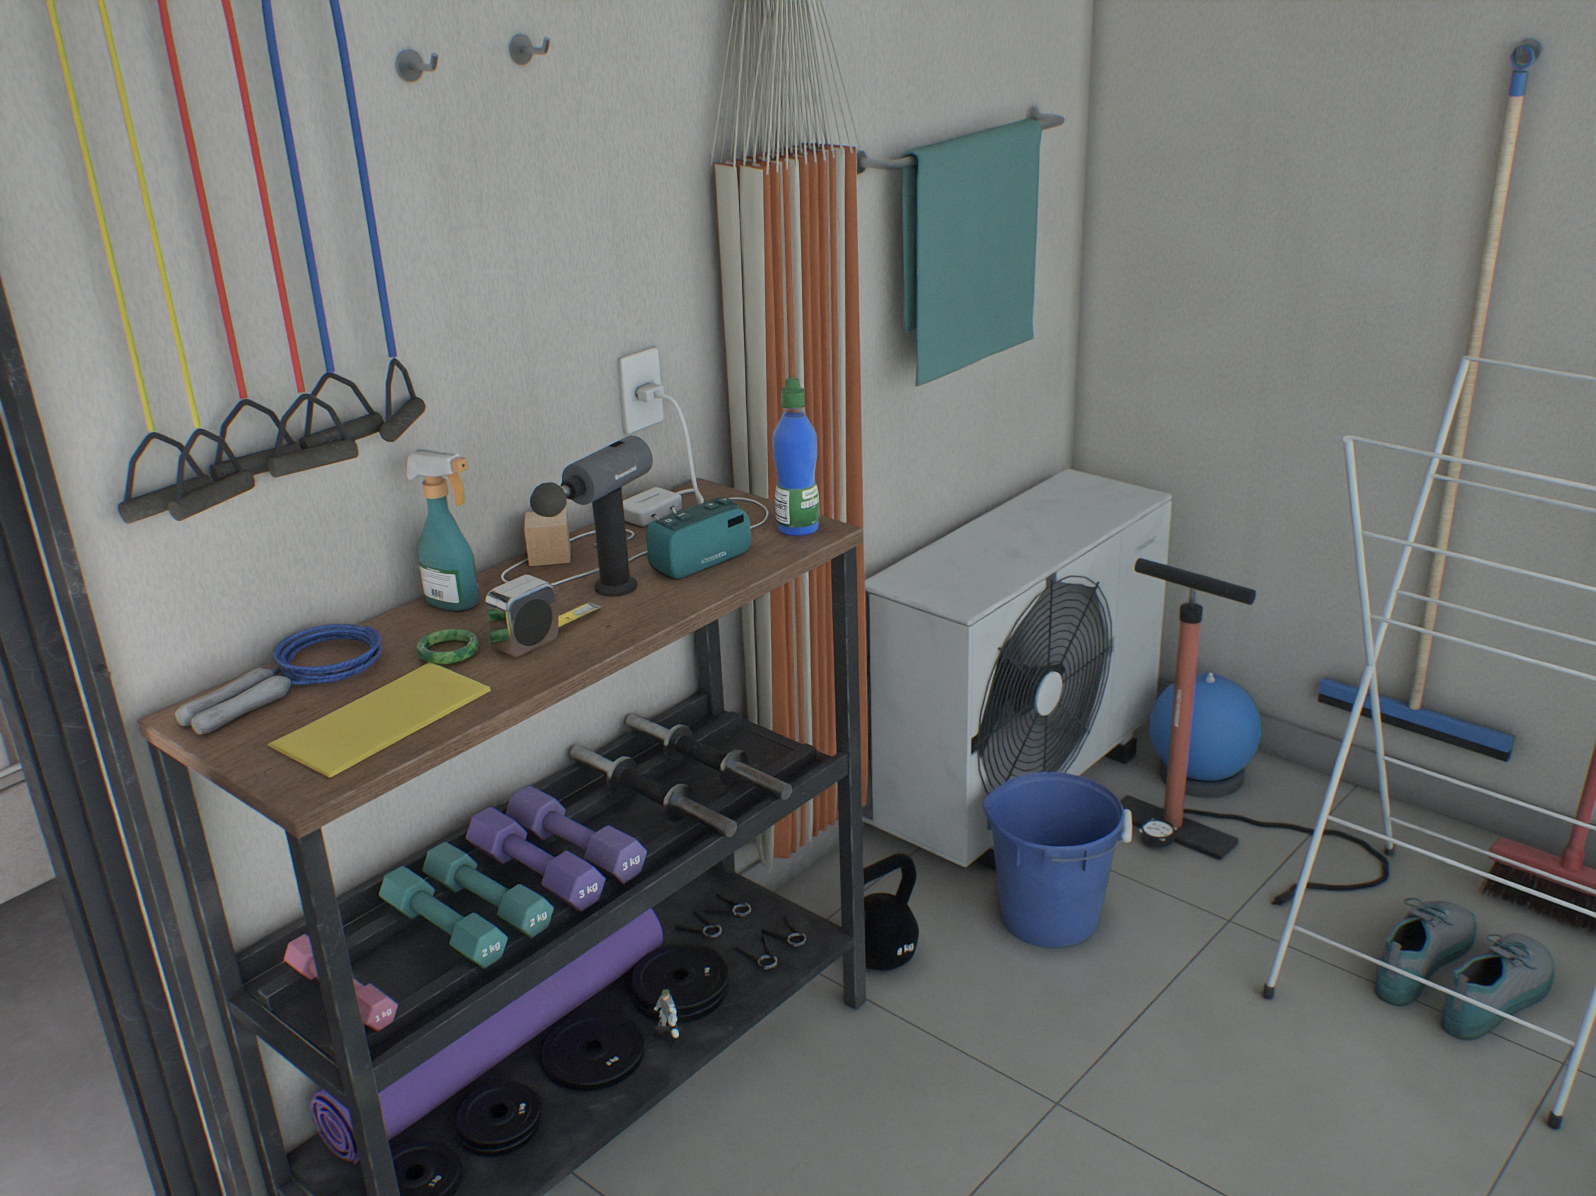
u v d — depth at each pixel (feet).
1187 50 9.615
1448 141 8.777
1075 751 10.373
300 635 6.486
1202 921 9.401
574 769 7.977
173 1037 6.642
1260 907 9.503
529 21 6.636
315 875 5.539
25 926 9.784
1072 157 10.235
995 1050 8.462
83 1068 8.595
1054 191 10.180
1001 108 9.468
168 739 5.905
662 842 7.441
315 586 6.586
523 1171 7.113
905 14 8.531
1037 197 9.499
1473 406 9.228
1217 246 9.958
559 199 7.026
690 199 7.658
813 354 8.154
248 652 6.421
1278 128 9.408
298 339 6.202
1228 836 10.111
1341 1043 8.413
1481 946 9.098
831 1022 8.711
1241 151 9.619
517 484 7.299
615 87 7.099
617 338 7.536
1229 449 10.437
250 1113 6.965
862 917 8.561
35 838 9.395
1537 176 8.531
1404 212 9.086
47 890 10.124
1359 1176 7.578
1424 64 8.713
